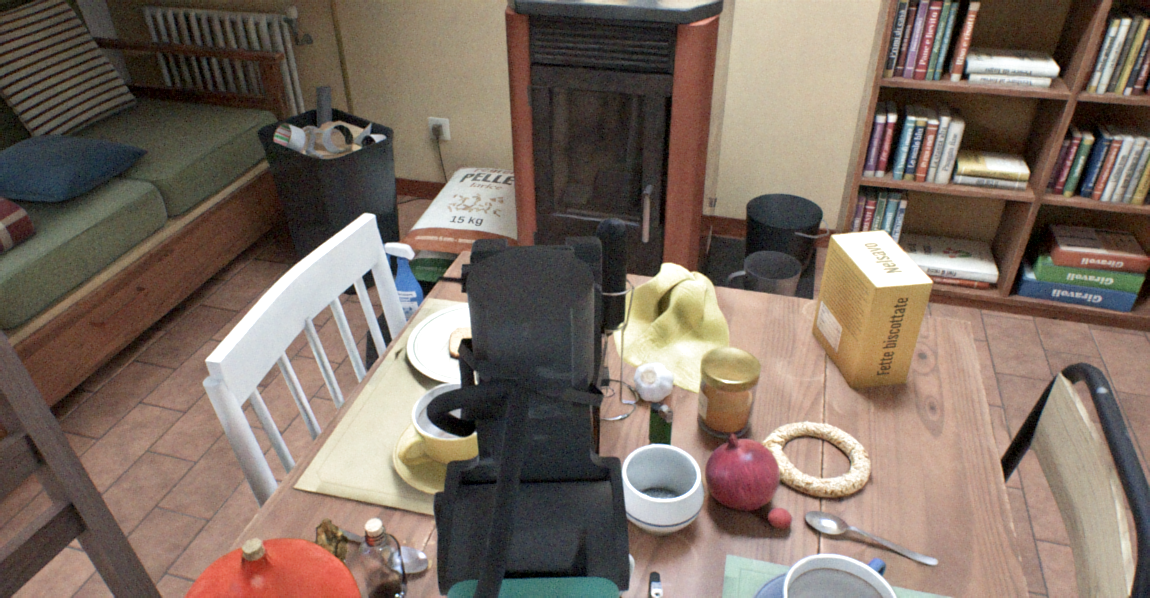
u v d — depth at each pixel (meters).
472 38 2.781
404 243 2.497
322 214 2.445
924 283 0.968
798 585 0.739
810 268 2.706
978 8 2.072
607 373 0.499
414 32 2.830
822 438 0.971
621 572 0.330
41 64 2.510
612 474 0.359
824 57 2.490
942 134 2.265
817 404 1.023
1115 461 0.827
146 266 2.310
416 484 0.885
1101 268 2.350
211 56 2.783
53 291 2.027
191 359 2.340
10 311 1.920
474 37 2.777
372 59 2.934
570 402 0.342
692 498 0.817
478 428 0.348
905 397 1.033
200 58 3.015
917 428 0.985
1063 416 0.987
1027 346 2.340
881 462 0.938
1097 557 0.845
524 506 0.330
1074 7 2.168
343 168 2.345
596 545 0.313
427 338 1.122
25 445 0.904
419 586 0.804
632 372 1.082
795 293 2.581
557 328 0.328
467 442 0.870
